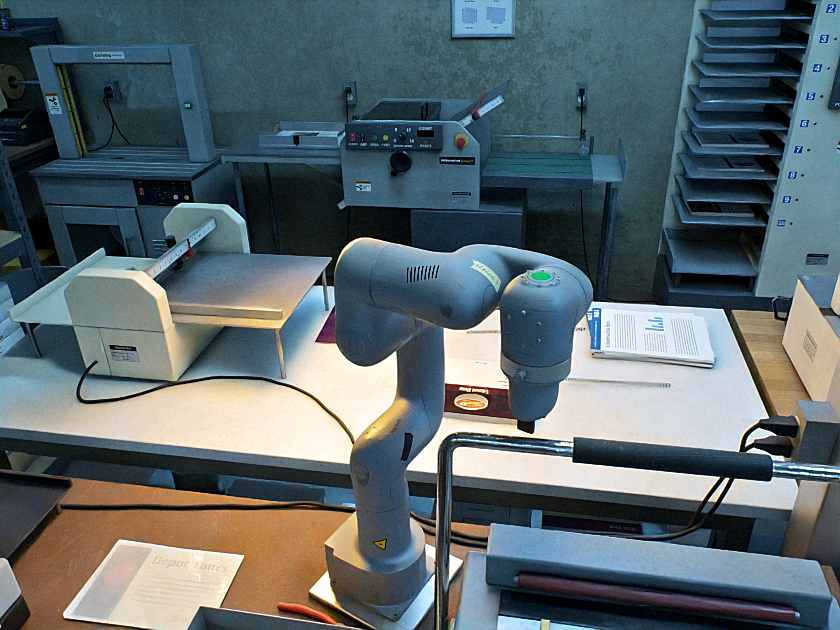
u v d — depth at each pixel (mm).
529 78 3500
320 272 1781
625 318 1778
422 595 1057
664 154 3552
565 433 1411
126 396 1562
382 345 846
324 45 3611
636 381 1546
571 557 812
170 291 1707
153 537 1193
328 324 1837
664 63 3352
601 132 3558
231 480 2347
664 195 3650
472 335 1772
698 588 781
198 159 3640
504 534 846
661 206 3680
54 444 1561
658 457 725
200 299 1663
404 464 965
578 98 3454
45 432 1468
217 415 1500
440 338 969
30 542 1191
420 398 1012
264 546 1168
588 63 3416
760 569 789
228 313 1578
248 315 1570
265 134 3617
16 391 1605
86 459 1565
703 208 3271
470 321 746
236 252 1919
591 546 826
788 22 2977
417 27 3485
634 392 1530
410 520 1094
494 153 3455
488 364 1623
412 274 766
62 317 1668
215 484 2205
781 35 3057
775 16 2753
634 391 1534
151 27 3736
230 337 1799
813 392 1458
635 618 792
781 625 781
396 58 3575
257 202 4113
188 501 1268
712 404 1483
